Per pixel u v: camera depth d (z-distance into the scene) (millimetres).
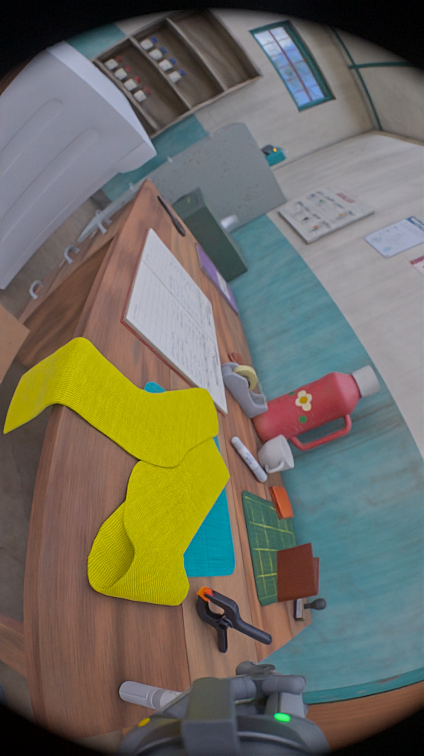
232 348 907
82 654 143
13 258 839
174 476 346
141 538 249
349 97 1493
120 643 175
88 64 521
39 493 203
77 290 813
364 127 1713
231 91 1370
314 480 747
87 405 273
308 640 521
